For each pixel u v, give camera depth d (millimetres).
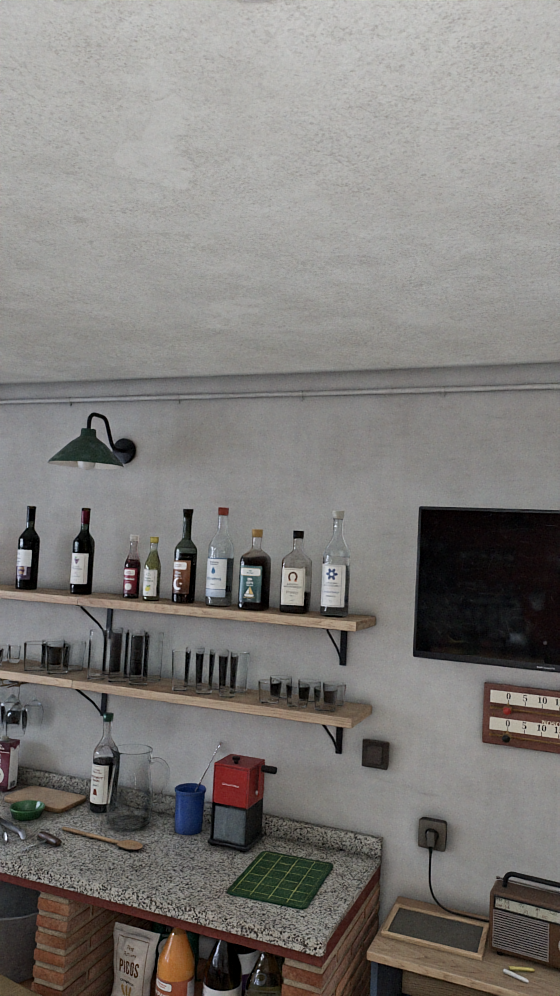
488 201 1221
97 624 2651
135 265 1588
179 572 2459
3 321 2072
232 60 899
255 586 2330
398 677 2317
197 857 2223
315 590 2435
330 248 1443
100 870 2108
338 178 1169
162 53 893
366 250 1444
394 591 2339
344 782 2358
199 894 1995
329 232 1370
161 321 1989
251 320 1937
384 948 1971
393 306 1768
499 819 2183
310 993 1810
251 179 1187
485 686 2201
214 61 902
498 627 2130
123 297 1806
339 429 2440
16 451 2924
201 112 1010
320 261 1512
